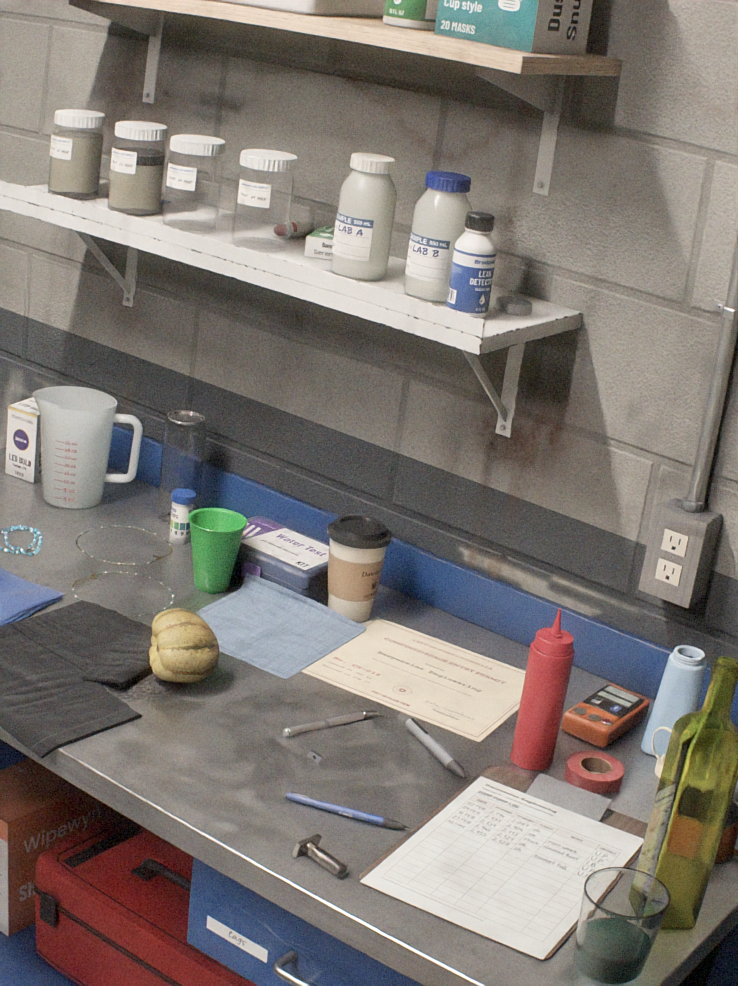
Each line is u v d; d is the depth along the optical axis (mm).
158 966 2233
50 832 2490
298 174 2279
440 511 2257
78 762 1760
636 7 1897
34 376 2726
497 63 1755
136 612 2137
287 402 2386
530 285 2086
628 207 1972
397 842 1692
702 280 1932
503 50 1769
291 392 2377
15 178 2653
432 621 2234
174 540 2368
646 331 1996
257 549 2252
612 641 2107
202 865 1716
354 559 2152
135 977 2275
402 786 1804
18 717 1820
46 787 2512
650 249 1967
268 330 2378
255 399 2423
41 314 2682
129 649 2012
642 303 1991
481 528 2220
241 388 2436
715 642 2031
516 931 1552
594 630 2121
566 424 2100
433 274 1961
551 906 1600
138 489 2557
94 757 1771
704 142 1886
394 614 2240
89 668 1955
